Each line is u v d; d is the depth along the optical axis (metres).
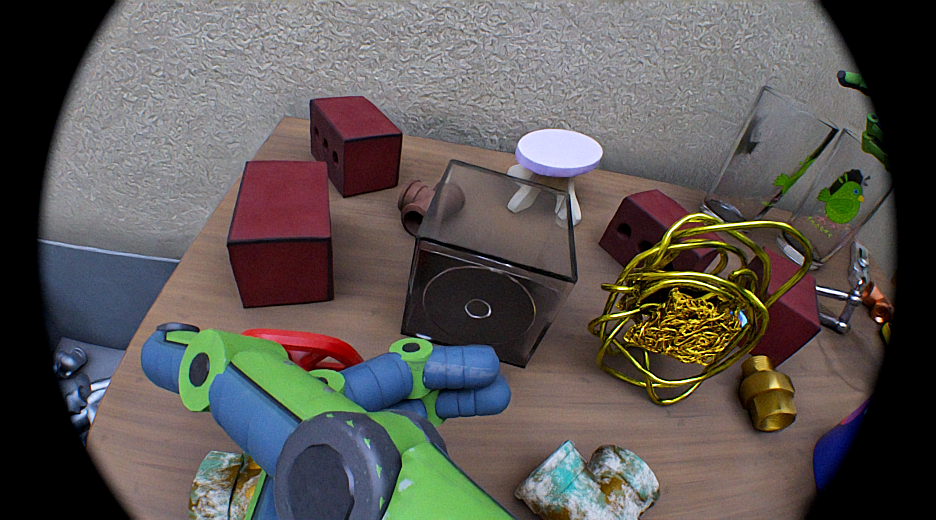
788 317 0.237
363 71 0.377
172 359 0.077
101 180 0.430
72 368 0.521
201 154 0.423
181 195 0.458
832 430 0.205
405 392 0.113
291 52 0.358
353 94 0.393
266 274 0.193
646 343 0.200
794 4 0.337
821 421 0.229
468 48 0.369
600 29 0.362
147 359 0.081
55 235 0.479
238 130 0.408
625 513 0.140
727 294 0.176
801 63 0.384
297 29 0.344
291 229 0.188
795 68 0.388
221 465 0.121
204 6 0.319
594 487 0.145
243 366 0.068
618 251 0.312
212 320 0.194
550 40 0.368
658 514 0.168
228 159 0.431
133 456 0.136
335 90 0.388
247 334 0.137
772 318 0.245
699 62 0.386
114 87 0.355
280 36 0.347
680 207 0.305
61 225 0.469
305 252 0.192
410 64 0.376
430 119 0.417
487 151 0.416
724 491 0.182
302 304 0.216
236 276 0.187
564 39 0.367
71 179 0.422
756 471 0.194
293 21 0.339
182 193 0.456
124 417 0.146
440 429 0.181
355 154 0.279
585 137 0.355
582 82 0.398
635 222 0.293
